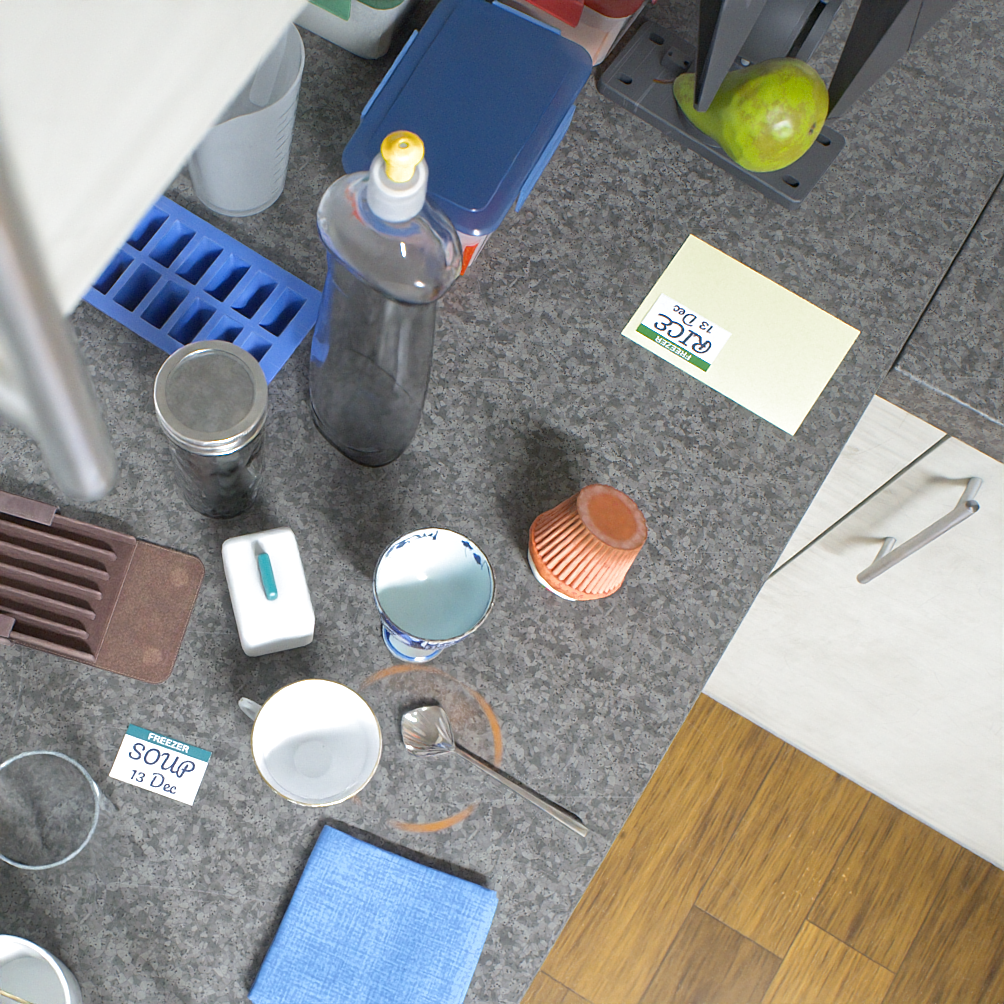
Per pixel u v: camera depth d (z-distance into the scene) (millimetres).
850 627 1184
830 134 838
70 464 210
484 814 740
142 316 788
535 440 797
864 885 1619
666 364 810
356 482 791
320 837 728
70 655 761
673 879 1622
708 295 820
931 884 1619
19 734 753
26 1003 709
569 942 1604
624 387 806
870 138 849
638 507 786
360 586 774
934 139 849
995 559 962
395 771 746
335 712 719
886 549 1012
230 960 720
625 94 847
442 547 696
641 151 848
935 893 1616
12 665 764
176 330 790
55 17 197
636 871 1625
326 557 779
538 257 829
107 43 215
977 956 1596
